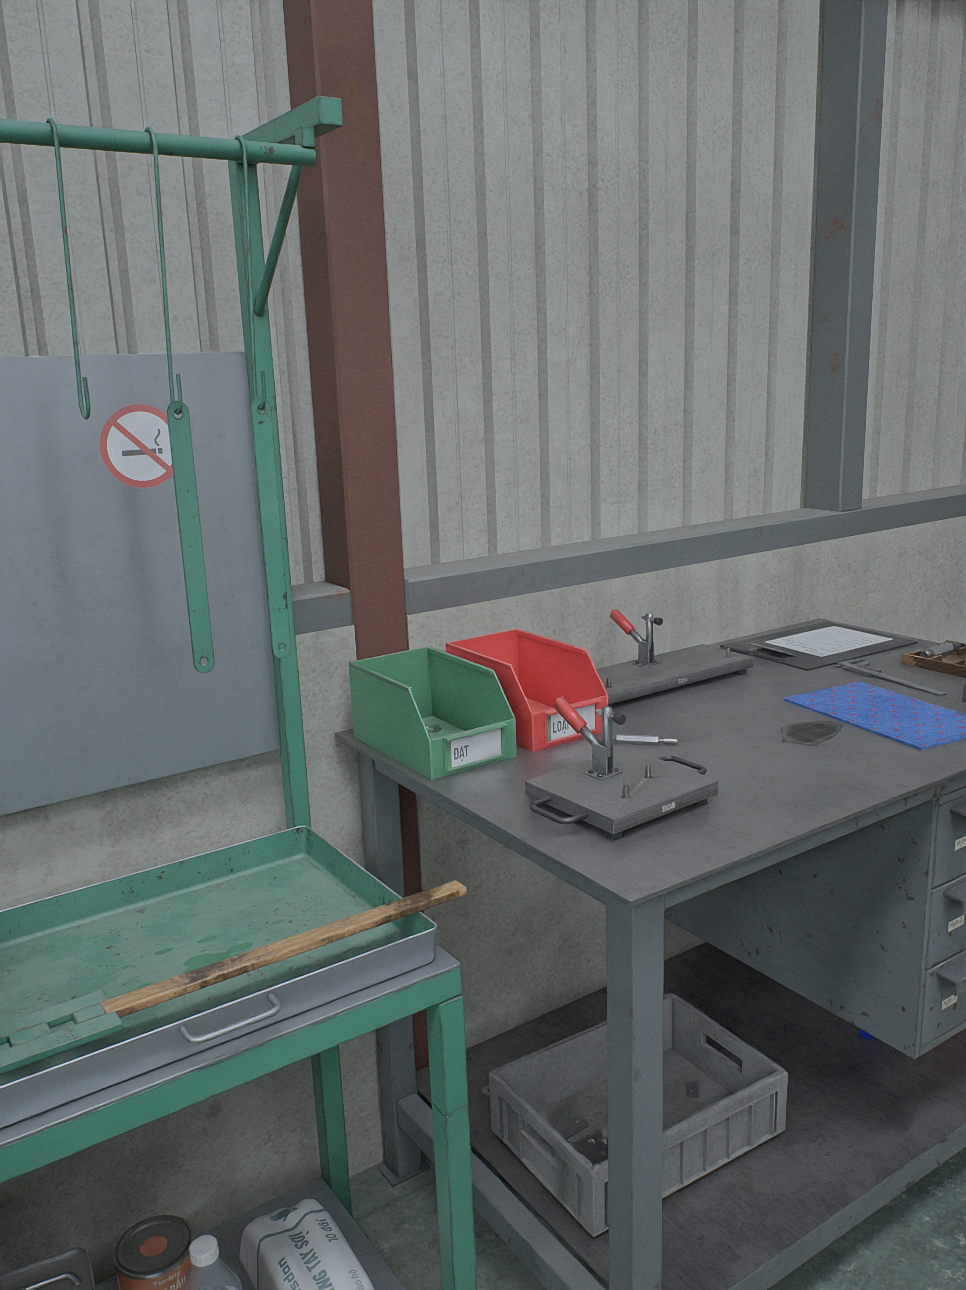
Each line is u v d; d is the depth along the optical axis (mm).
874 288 2450
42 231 1464
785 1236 1563
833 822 1345
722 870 1303
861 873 1669
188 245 1576
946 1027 1683
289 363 1711
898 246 2470
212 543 1523
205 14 1529
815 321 2340
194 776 1630
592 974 2206
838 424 2336
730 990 2177
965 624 2739
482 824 1476
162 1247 1490
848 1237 1774
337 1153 1760
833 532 2374
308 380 1721
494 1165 1723
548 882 2087
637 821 1321
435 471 1887
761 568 2263
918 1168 1720
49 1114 1078
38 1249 1632
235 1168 1805
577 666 1736
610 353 2053
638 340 2109
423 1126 1822
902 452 2625
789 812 1374
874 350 2492
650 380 2123
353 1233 1665
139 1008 1160
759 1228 1579
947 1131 1762
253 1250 1563
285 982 1205
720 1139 1691
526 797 1452
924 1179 1892
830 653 2082
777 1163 1705
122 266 1540
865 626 2504
